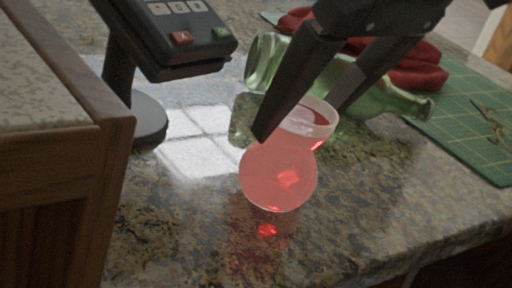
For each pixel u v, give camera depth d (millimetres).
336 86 497
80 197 256
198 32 471
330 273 458
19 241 311
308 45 390
